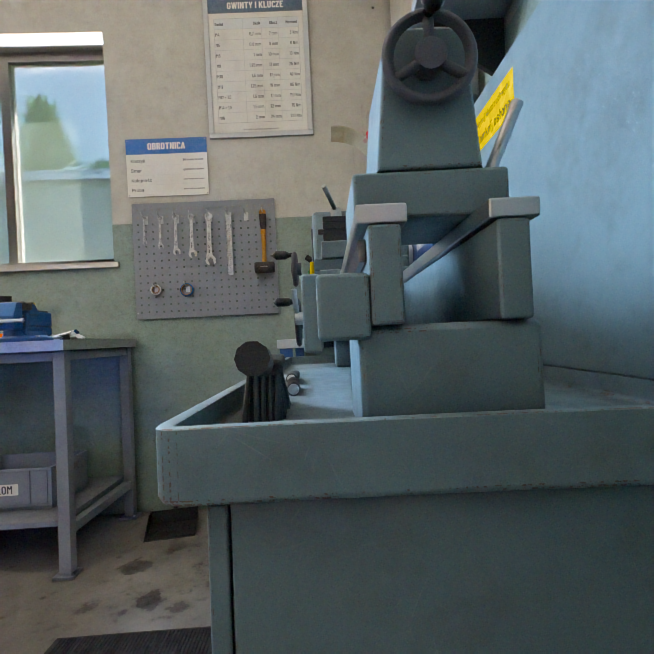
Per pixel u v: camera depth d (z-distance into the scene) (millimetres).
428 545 356
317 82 2578
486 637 355
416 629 355
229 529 360
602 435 337
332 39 2581
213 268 2543
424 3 375
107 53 2572
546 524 356
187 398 2548
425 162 409
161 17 2577
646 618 356
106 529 2333
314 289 890
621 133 522
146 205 2545
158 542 2146
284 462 336
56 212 2742
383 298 358
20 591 1789
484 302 394
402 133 410
